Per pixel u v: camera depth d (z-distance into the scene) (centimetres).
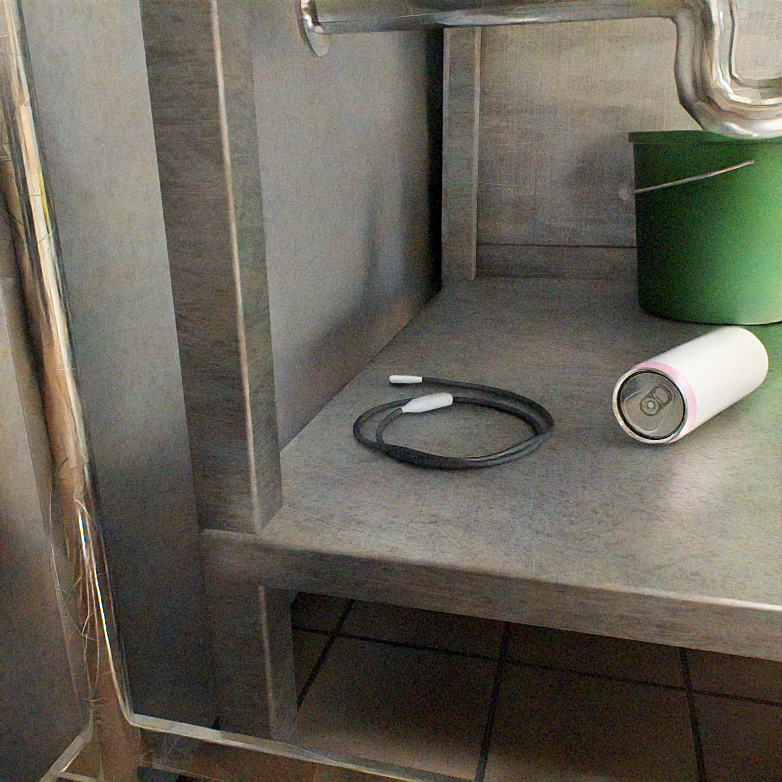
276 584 41.6
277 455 43.5
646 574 37.4
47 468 32.1
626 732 56.8
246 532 41.8
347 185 80.1
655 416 51.7
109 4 40.1
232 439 40.0
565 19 52.5
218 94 34.3
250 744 36.8
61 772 35.2
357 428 55.0
